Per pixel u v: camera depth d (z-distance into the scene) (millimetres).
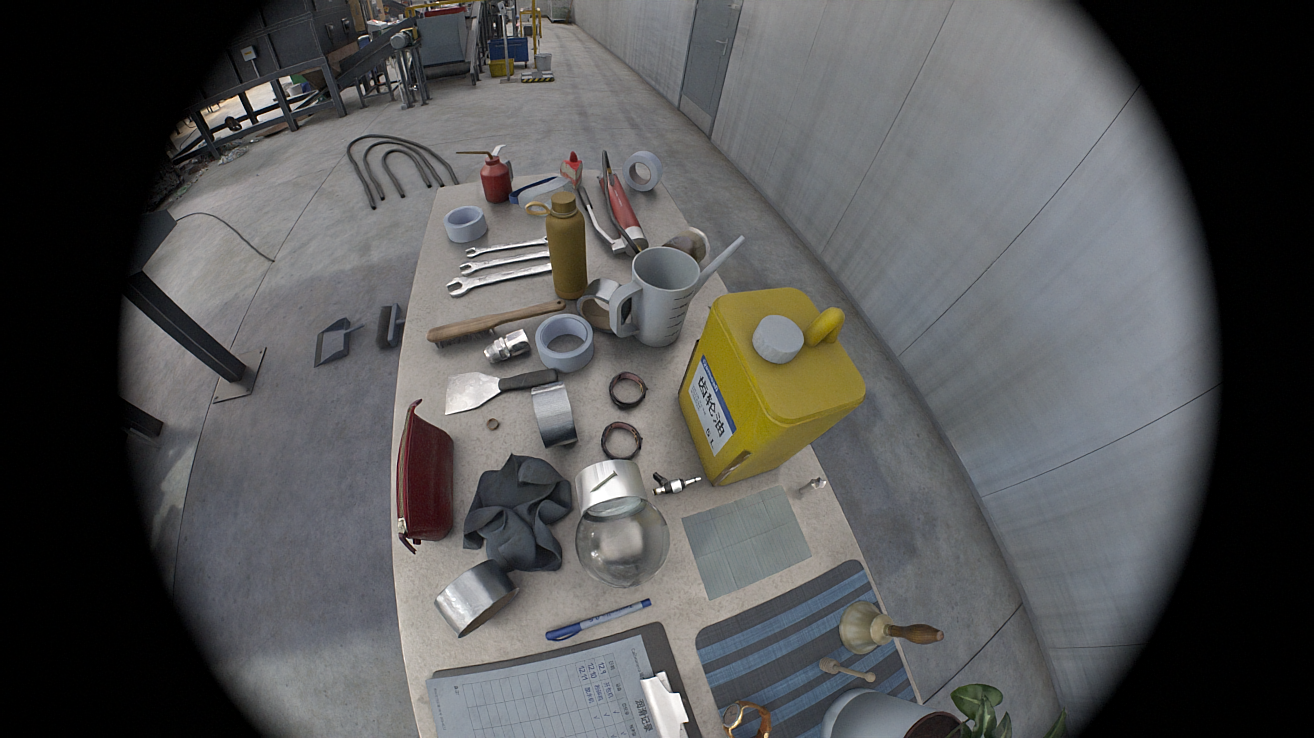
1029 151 935
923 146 1394
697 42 3062
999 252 1199
